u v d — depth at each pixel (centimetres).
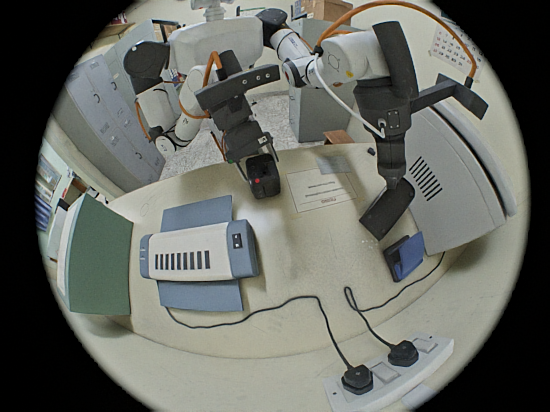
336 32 10.4
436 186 24.8
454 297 12.2
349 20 46.7
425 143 25.4
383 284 27.8
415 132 27.7
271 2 76.1
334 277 30.2
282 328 24.7
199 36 14.9
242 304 25.1
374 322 23.1
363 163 47.2
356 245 33.7
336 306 26.7
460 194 17.2
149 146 126.0
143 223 37.7
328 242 34.6
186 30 12.2
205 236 28.3
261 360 19.9
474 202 13.1
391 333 16.7
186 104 22.2
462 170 15.7
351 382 6.3
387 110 13.5
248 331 24.2
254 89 221.2
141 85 16.8
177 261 25.4
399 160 18.3
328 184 42.9
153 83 19.0
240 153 30.1
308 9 51.1
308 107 123.0
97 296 11.1
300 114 129.3
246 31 19.5
